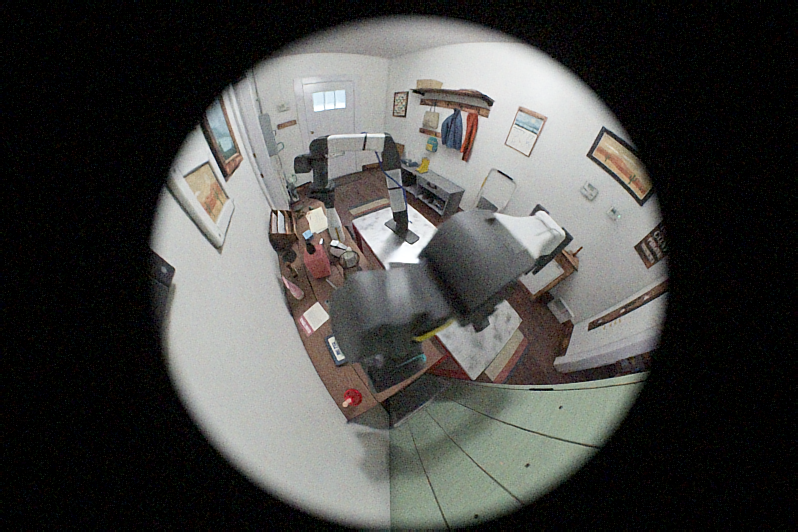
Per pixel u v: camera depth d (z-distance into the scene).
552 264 1.238
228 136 0.209
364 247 1.798
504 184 1.499
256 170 0.548
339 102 1.524
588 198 0.757
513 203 1.539
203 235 0.142
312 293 0.586
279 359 0.275
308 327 0.507
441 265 0.126
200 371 0.062
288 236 0.661
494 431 0.222
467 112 1.210
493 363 1.220
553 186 1.024
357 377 0.444
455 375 0.573
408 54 0.899
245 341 0.189
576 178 0.770
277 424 0.129
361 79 1.300
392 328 0.080
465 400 0.472
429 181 2.017
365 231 0.759
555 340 1.359
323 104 1.407
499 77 0.632
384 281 0.098
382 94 1.734
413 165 2.266
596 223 0.782
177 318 0.056
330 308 0.119
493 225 0.133
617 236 0.615
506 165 1.333
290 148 1.688
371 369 0.171
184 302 0.075
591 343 0.841
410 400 0.804
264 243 0.524
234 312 0.194
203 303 0.115
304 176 2.290
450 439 0.291
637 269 0.477
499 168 1.426
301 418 0.194
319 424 0.228
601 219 0.718
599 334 0.800
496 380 1.126
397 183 0.514
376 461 0.254
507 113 0.902
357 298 0.085
